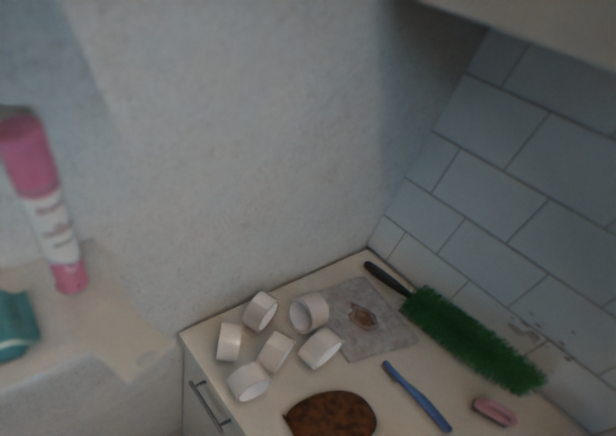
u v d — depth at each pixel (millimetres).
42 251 468
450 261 838
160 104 477
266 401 814
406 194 865
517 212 690
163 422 1423
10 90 396
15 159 358
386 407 789
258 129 574
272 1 441
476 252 782
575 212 619
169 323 894
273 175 664
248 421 794
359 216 897
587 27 342
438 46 603
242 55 475
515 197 683
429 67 629
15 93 400
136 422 1300
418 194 840
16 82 393
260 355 794
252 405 812
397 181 853
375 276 960
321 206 799
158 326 883
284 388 827
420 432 757
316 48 512
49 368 475
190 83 473
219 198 650
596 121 557
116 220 589
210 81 483
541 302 715
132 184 551
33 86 402
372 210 902
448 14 564
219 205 663
